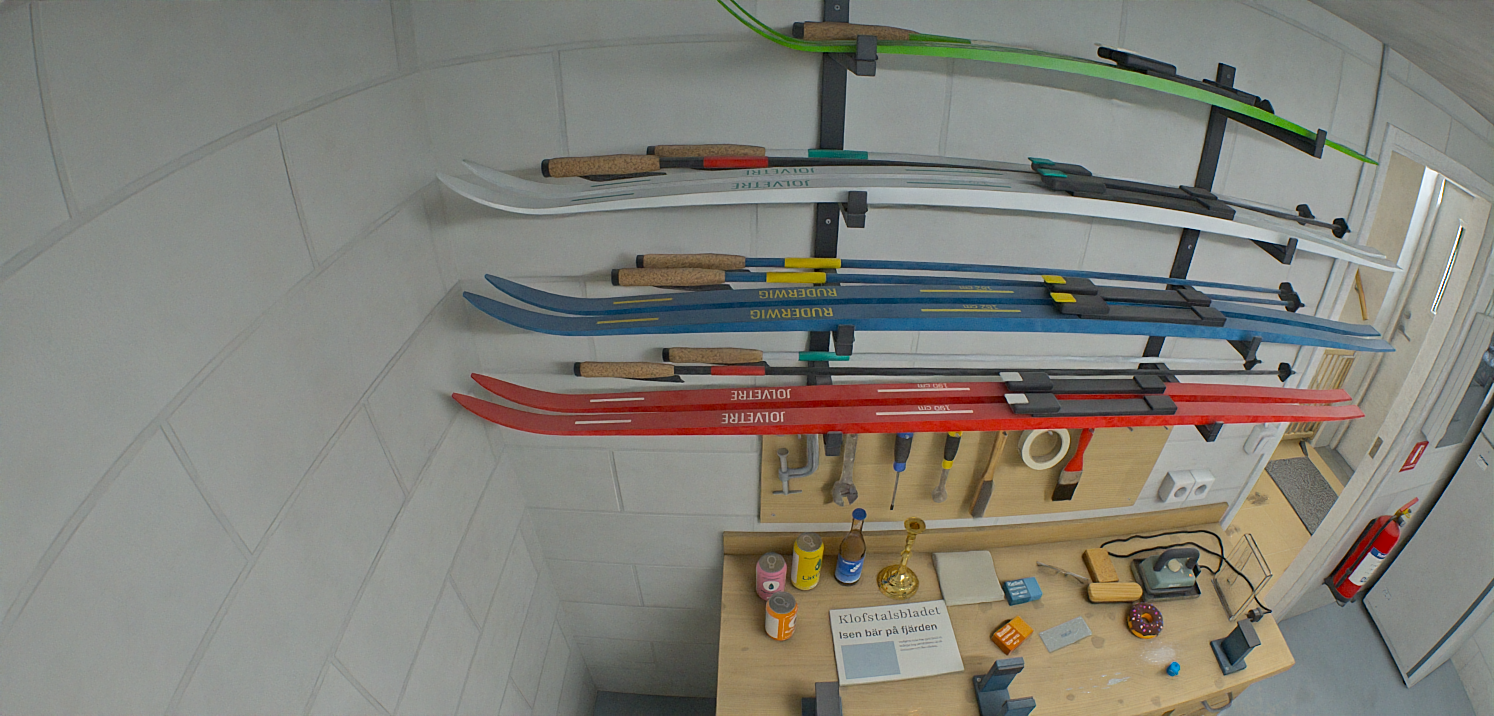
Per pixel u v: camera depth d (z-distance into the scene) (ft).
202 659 1.294
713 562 4.818
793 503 4.326
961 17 2.527
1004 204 2.263
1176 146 2.766
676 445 4.101
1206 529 4.451
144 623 1.085
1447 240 5.469
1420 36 1.378
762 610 4.201
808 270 3.348
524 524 4.490
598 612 5.343
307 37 1.790
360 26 2.125
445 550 3.182
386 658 2.429
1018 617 3.908
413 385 2.912
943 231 3.180
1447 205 5.337
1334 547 5.090
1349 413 2.867
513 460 4.249
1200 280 3.230
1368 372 7.841
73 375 0.932
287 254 1.890
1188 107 2.626
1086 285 2.691
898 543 4.533
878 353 3.475
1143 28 2.422
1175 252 3.139
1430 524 4.515
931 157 2.804
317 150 1.999
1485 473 3.515
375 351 2.552
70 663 0.760
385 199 2.563
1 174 0.615
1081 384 3.068
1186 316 2.540
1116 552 4.393
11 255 0.692
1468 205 4.775
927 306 2.662
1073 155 2.875
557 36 2.648
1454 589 3.731
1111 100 2.675
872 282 3.000
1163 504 4.426
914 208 3.115
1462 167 2.279
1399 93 2.196
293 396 1.954
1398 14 1.306
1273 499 8.079
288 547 1.855
